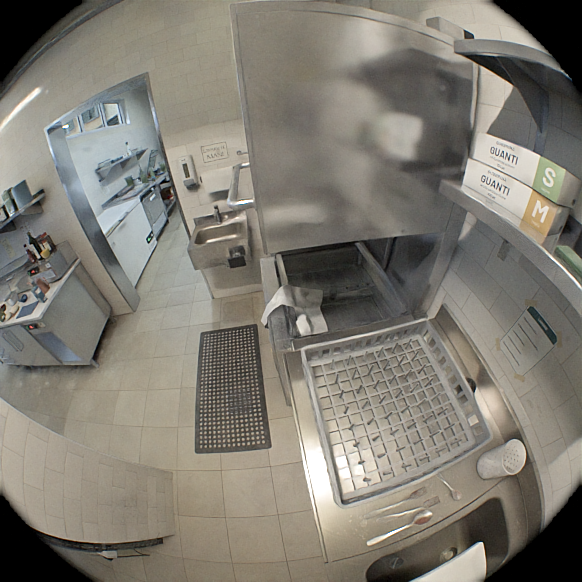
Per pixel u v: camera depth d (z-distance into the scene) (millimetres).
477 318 642
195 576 561
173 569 571
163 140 1279
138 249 2764
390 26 241
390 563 310
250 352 1849
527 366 415
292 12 225
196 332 2046
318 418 554
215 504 987
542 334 368
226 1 662
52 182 1165
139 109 3680
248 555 733
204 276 2151
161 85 1009
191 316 2200
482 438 442
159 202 3573
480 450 452
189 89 1082
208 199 1665
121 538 433
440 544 378
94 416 1369
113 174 3039
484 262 582
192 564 635
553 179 182
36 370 1640
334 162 461
